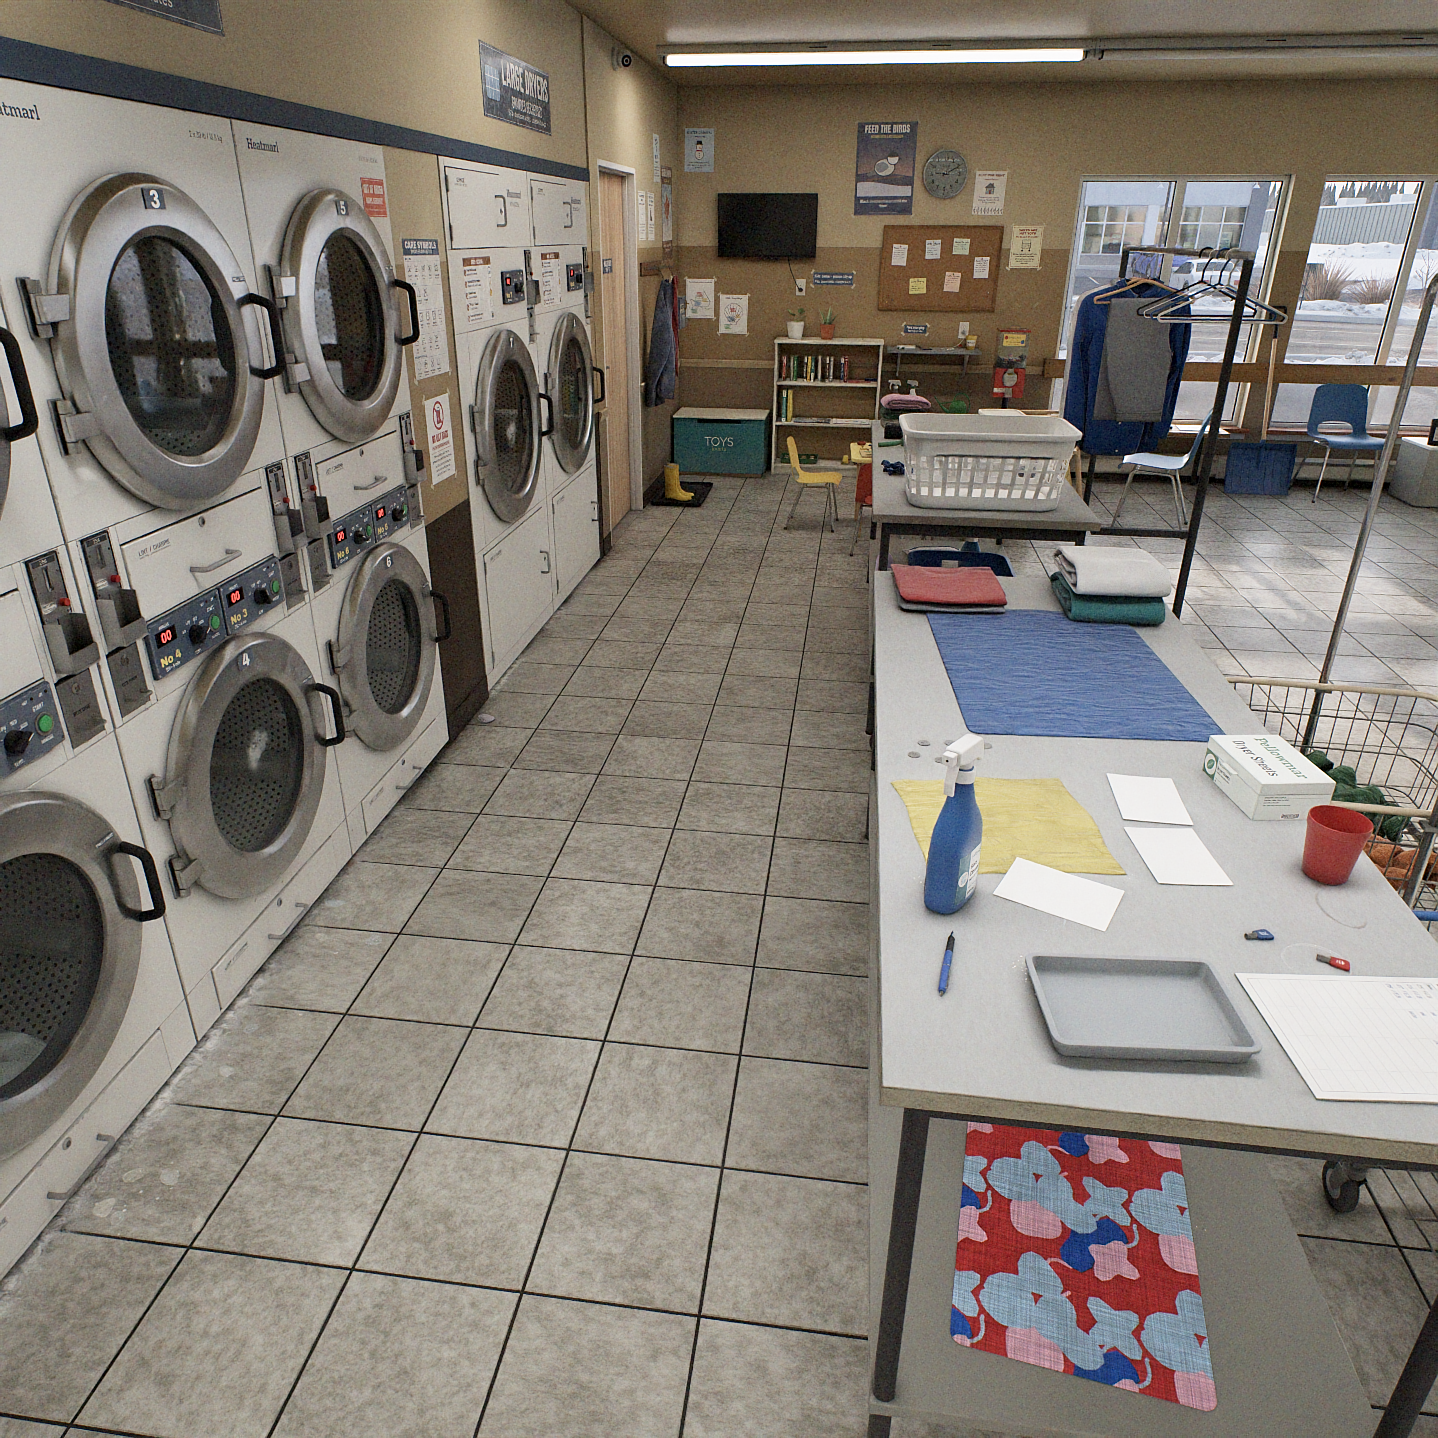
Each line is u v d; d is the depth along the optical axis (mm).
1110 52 5524
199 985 2398
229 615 2402
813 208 7507
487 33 3813
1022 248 7530
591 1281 1889
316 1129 2203
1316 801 1701
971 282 7658
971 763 1400
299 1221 1999
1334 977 1346
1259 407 7757
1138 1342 1537
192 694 2266
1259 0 4585
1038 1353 1521
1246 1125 1128
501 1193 2060
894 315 7835
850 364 8007
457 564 3828
